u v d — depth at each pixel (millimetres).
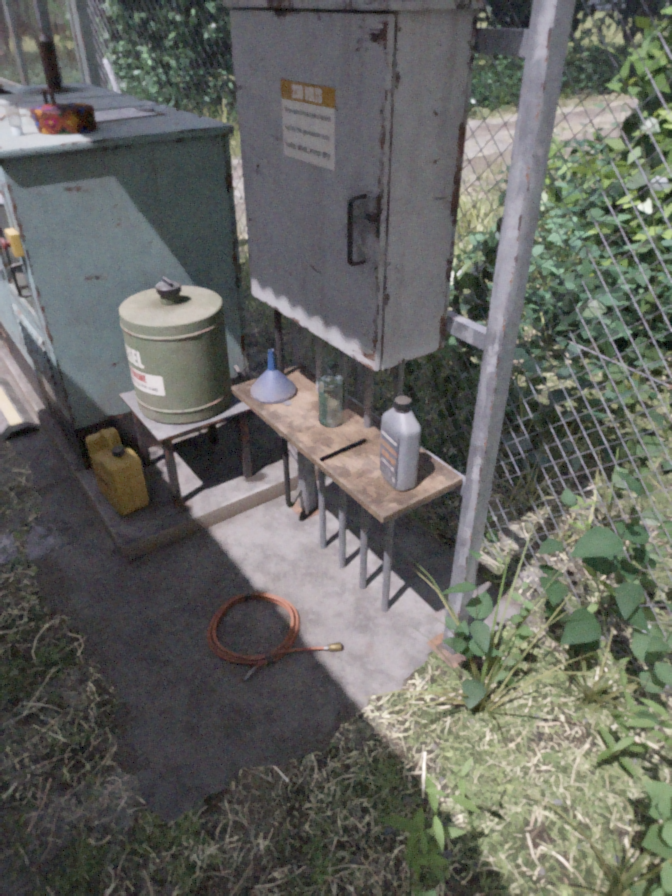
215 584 2230
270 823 1590
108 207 2211
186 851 1535
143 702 1859
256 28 1372
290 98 1355
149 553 2355
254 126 1507
